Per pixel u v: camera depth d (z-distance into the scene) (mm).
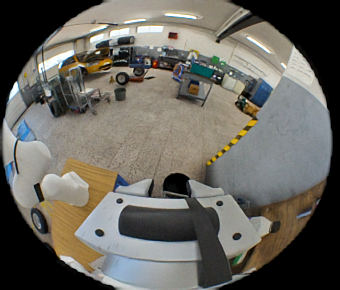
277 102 375
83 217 282
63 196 202
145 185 110
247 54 2560
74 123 1489
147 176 1209
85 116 1645
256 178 478
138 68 3032
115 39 2862
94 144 1327
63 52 1786
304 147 162
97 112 1760
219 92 3702
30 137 883
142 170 1245
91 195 373
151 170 1266
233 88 4280
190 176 1296
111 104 1973
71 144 1224
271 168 379
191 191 104
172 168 1330
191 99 2618
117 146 1386
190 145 1615
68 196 230
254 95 4048
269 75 2810
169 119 1915
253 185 478
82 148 1239
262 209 289
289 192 184
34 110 1472
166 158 1408
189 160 1445
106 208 57
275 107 402
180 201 74
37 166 105
